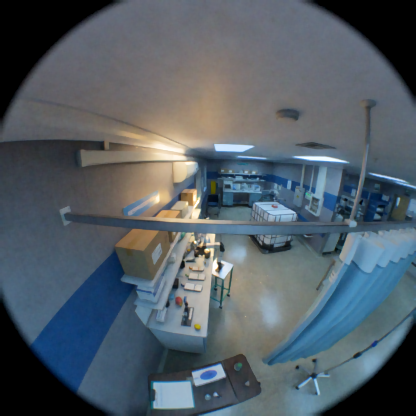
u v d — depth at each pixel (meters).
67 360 0.207
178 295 1.393
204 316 1.160
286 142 1.258
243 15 0.090
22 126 0.151
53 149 0.311
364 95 0.185
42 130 0.234
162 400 0.407
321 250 3.102
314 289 2.197
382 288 0.432
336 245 3.258
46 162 0.292
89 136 0.477
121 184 0.814
